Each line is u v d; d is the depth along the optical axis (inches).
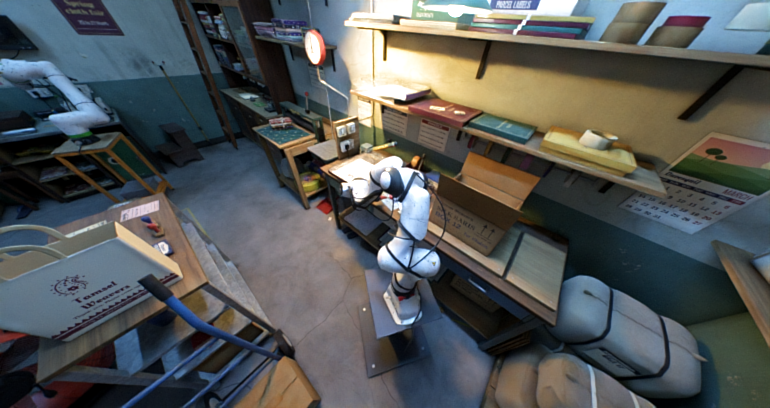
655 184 28.16
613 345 35.96
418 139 62.81
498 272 39.09
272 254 75.65
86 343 25.15
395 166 30.73
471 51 42.06
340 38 63.06
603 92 32.95
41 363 23.50
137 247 25.98
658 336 35.97
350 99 74.36
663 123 30.57
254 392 40.81
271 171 116.10
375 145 78.30
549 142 32.41
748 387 30.10
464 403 48.69
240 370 50.44
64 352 24.37
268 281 67.84
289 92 96.98
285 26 61.79
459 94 48.01
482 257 41.48
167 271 29.76
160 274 29.29
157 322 33.93
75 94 66.49
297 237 82.30
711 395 32.96
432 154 62.31
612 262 44.66
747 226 30.28
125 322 27.08
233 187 103.18
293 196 101.09
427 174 59.64
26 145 83.75
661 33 23.40
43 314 22.34
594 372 33.71
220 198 96.45
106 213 40.79
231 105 126.47
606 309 39.31
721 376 33.18
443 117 41.35
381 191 35.38
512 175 41.35
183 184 102.31
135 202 43.59
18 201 79.37
